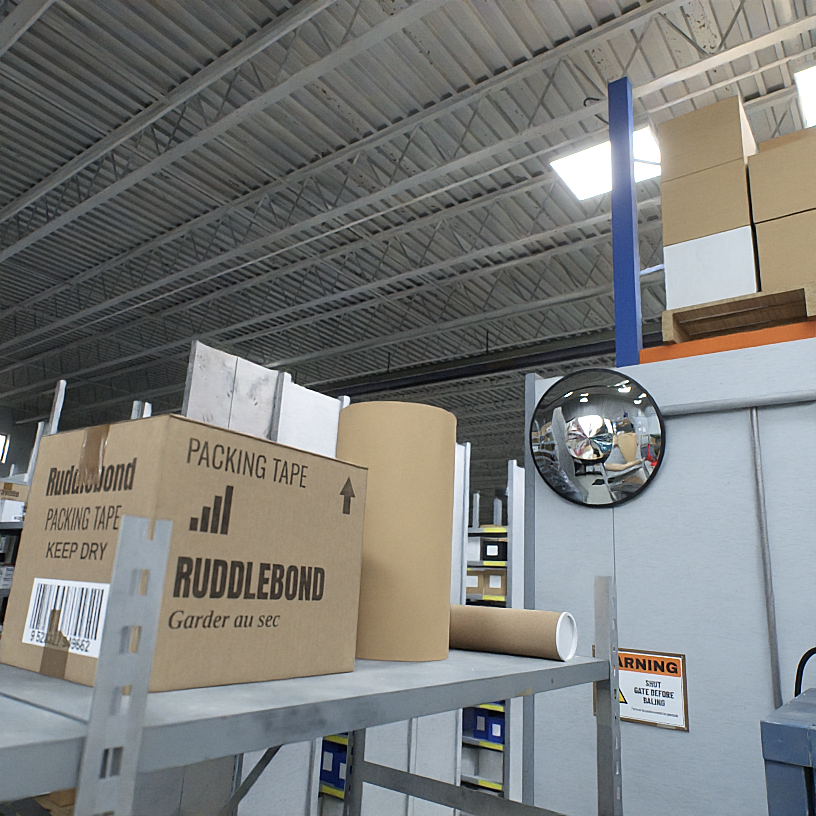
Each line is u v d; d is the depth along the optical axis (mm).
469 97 4450
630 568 1986
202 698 563
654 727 1843
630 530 2013
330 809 3199
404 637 930
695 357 2019
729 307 2499
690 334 2820
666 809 1777
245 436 687
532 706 2064
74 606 629
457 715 3803
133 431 644
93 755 416
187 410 2569
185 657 601
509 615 1103
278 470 719
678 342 2610
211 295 7898
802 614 1696
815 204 2386
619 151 2952
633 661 1913
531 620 1073
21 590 700
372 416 1016
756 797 1663
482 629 1113
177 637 597
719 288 2524
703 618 1833
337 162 5220
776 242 2442
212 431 653
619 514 2046
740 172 2581
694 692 1803
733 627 1784
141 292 6704
